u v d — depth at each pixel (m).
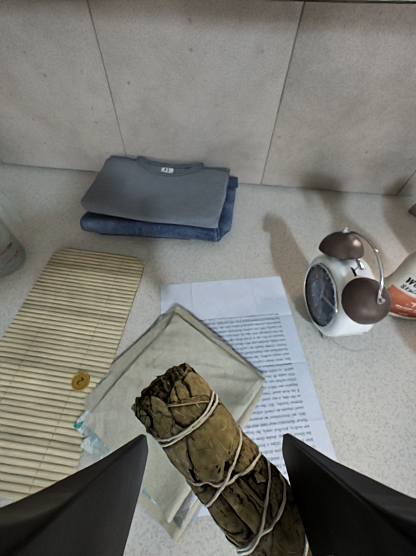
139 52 0.427
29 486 0.300
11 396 0.350
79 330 0.402
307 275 0.410
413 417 0.351
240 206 0.569
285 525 0.100
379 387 0.370
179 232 0.477
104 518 0.080
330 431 0.339
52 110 0.516
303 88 0.445
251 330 0.412
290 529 0.100
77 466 0.313
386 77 0.425
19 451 0.318
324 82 0.436
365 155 0.528
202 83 0.453
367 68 0.417
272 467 0.115
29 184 0.594
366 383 0.372
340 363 0.387
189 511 0.279
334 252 0.336
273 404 0.354
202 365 0.363
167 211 0.471
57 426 0.332
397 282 0.385
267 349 0.396
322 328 0.369
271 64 0.423
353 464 0.321
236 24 0.389
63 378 0.363
